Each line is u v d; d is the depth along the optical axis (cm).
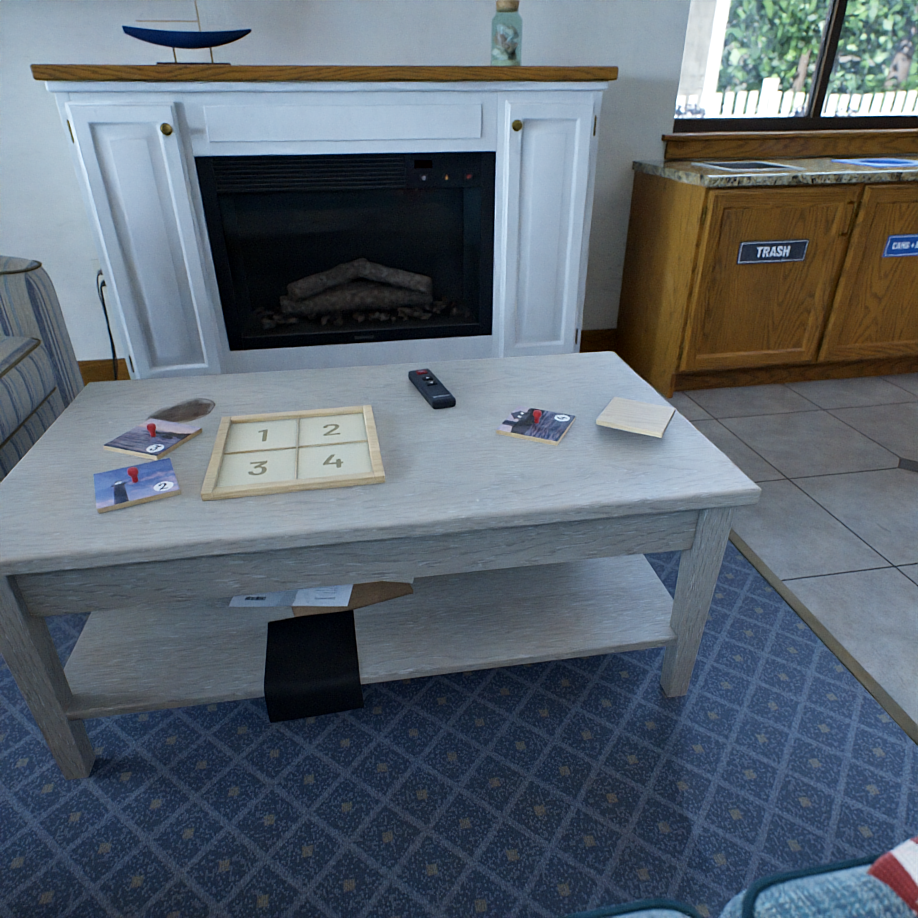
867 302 226.6
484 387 128.0
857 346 233.7
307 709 103.6
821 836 96.0
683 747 109.0
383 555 94.1
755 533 162.1
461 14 211.8
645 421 107.1
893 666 124.3
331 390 127.0
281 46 207.5
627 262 257.5
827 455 197.0
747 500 95.2
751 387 243.1
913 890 46.4
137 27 199.1
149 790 102.7
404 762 106.8
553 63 223.1
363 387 128.3
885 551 155.5
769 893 49.0
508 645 109.8
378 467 97.9
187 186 188.4
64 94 174.5
